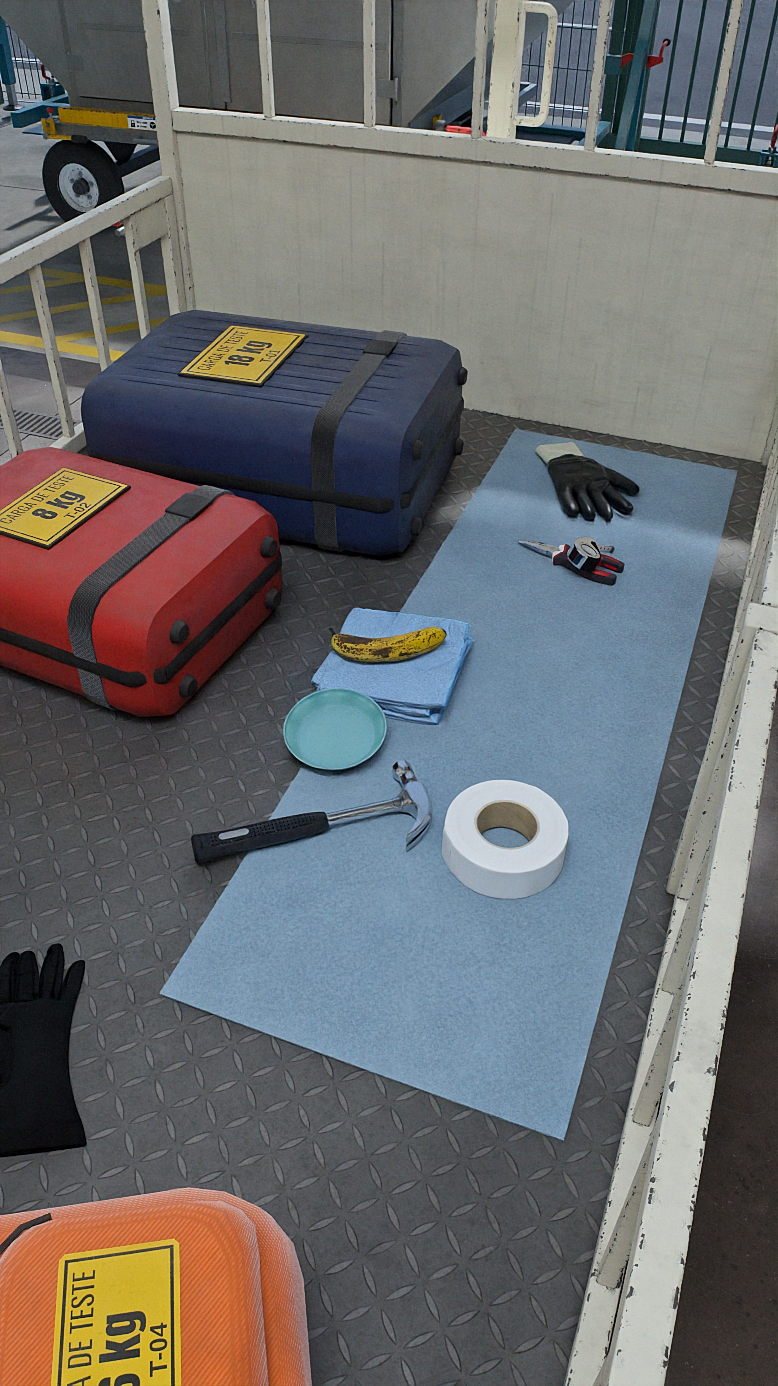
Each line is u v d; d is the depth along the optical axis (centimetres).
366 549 181.2
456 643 157.8
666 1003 112.2
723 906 74.9
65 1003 115.8
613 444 218.3
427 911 126.3
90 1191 100.8
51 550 148.7
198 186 219.7
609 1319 88.4
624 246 196.2
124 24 403.7
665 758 147.3
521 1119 106.5
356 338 194.9
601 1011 116.5
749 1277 144.7
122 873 130.9
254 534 156.3
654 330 204.1
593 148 187.2
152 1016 115.6
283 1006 116.2
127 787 142.2
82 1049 112.4
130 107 426.8
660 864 132.7
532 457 213.0
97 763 145.6
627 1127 101.6
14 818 137.7
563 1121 106.3
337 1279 94.9
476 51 183.8
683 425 214.2
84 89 426.6
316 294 225.7
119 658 141.4
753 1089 166.4
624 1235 82.7
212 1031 114.2
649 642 167.0
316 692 150.5
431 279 214.2
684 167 182.9
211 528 153.4
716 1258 146.6
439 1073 110.3
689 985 70.1
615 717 153.3
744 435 210.8
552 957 121.5
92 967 120.3
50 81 510.5
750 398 205.6
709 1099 63.7
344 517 177.6
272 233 220.4
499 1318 92.5
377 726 148.0
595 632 168.8
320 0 373.1
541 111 201.7
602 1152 104.2
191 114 209.2
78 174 470.4
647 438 218.9
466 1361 89.8
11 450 194.9
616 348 209.2
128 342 389.3
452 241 207.6
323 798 140.3
